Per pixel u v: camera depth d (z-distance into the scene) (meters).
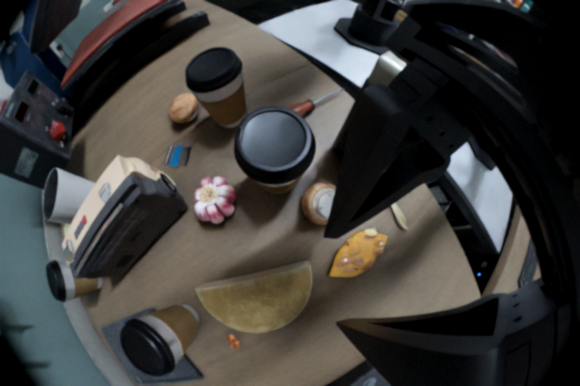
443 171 0.068
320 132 0.254
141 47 0.263
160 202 0.162
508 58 0.637
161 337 0.102
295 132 0.136
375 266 0.213
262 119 0.137
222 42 0.304
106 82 0.248
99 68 0.303
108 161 0.236
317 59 0.342
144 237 0.180
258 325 0.169
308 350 0.184
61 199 0.116
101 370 0.093
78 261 0.100
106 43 0.159
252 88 0.270
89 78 0.294
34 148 0.077
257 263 0.212
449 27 0.955
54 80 0.132
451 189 0.311
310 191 0.201
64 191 0.122
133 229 0.151
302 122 0.136
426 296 0.201
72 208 0.137
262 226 0.222
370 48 0.351
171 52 0.302
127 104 0.266
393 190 0.076
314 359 0.181
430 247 0.219
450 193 0.320
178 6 0.337
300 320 0.196
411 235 0.223
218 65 0.153
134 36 0.252
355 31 0.356
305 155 0.130
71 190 0.136
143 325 0.101
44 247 0.132
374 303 0.201
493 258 0.311
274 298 0.176
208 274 0.206
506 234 0.316
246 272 0.209
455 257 0.215
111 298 0.181
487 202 0.278
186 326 0.147
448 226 0.227
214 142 0.246
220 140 0.247
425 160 0.069
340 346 0.186
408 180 0.071
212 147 0.244
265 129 0.135
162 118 0.256
